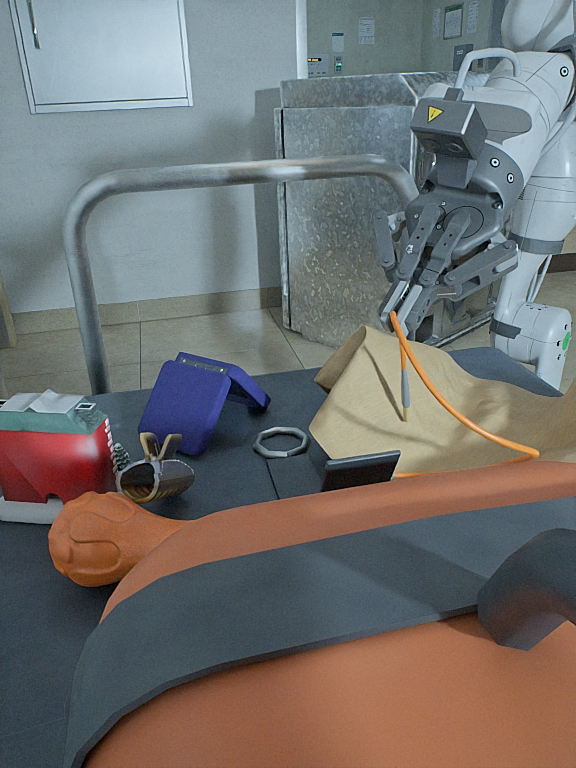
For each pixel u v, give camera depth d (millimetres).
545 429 565
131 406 666
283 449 574
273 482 521
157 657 189
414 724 163
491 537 222
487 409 610
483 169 484
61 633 387
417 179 1985
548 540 153
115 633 208
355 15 7833
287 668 184
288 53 2544
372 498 263
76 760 186
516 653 182
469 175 480
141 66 2423
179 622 199
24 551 459
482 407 618
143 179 674
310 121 2156
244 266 2875
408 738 160
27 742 323
